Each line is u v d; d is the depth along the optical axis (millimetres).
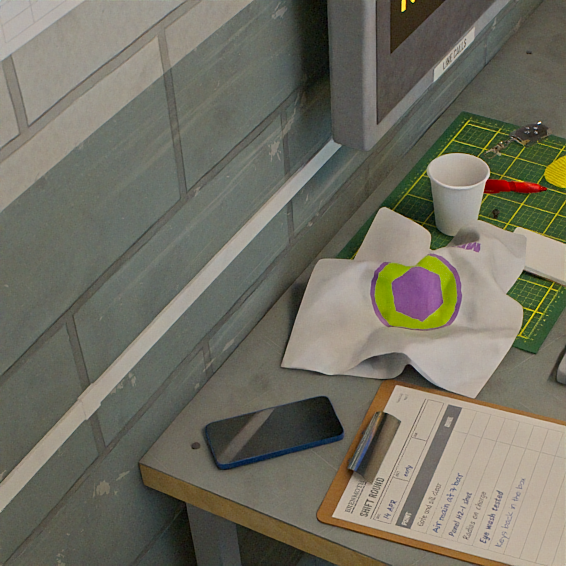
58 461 1220
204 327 1392
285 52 1322
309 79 1395
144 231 1206
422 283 1474
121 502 1368
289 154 1421
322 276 1487
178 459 1364
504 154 1722
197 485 1338
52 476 1220
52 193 1052
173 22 1114
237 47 1230
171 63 1137
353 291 1484
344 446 1368
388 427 1368
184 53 1150
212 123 1244
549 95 1828
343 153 1551
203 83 1200
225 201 1328
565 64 1888
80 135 1056
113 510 1358
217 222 1330
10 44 930
